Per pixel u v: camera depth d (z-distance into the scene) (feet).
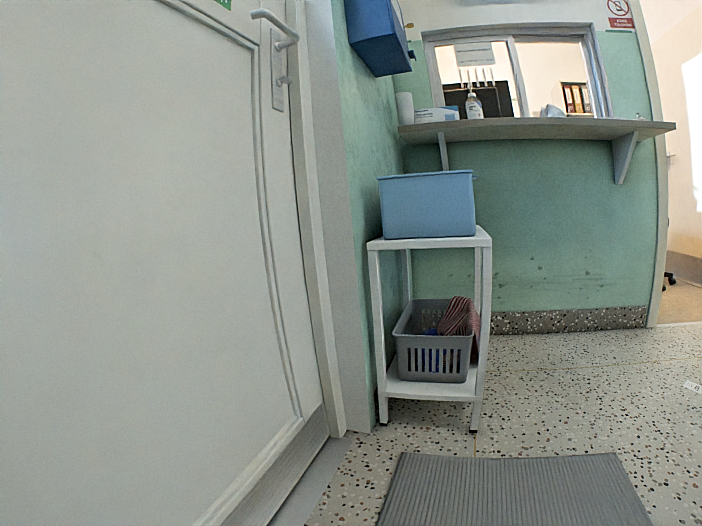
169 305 1.157
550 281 3.819
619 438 1.631
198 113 1.271
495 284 4.160
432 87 3.999
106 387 0.807
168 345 1.130
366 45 2.282
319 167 2.199
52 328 0.642
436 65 3.900
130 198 0.961
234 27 1.347
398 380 2.700
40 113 0.561
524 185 3.714
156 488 0.896
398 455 2.201
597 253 3.443
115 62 0.780
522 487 1.536
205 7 1.105
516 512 1.346
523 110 3.591
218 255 1.473
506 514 1.355
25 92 0.499
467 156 3.941
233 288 1.578
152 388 1.012
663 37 3.655
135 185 0.979
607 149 3.071
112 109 0.820
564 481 1.450
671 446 1.307
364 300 2.424
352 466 2.123
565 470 1.542
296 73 1.918
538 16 2.941
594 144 3.144
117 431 0.807
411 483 1.835
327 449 2.341
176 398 1.126
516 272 4.005
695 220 4.034
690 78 3.323
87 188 0.773
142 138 0.983
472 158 3.920
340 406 2.504
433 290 4.538
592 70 3.029
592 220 3.392
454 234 2.162
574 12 2.692
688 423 1.412
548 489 1.437
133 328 0.966
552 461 1.675
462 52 3.711
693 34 2.856
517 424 2.262
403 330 2.988
